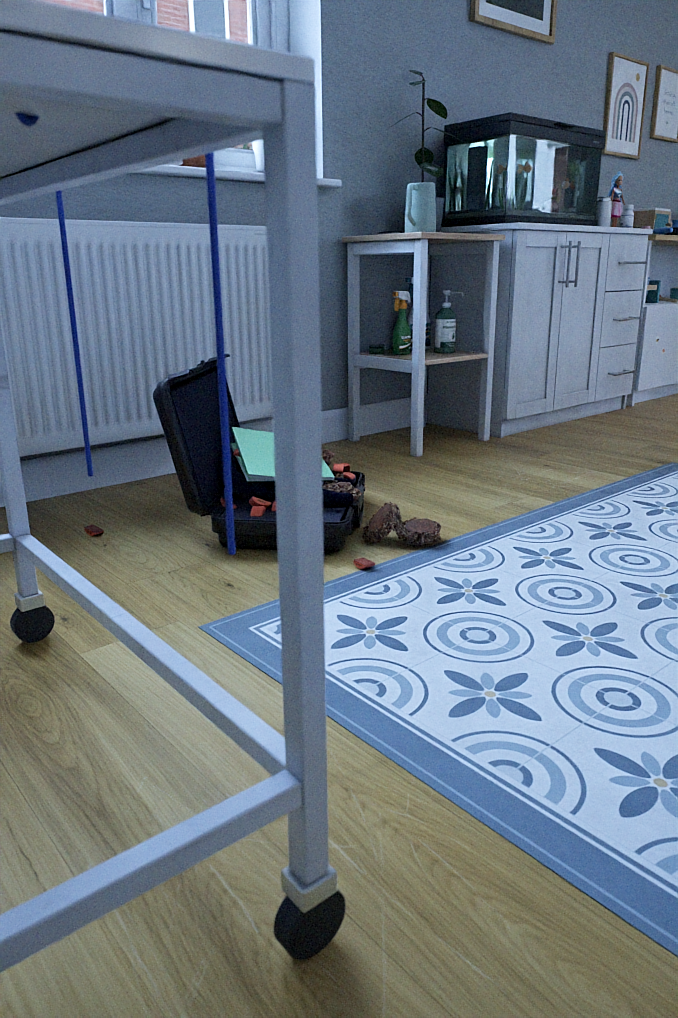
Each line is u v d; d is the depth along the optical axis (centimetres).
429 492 215.8
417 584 152.5
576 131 278.8
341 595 147.8
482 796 91.0
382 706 110.0
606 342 313.5
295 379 53.5
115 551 173.0
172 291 213.5
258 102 47.0
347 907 75.6
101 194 207.2
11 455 120.7
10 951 49.2
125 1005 65.7
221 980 67.9
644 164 378.6
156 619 138.8
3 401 118.0
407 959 69.8
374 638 130.4
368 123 261.1
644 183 382.4
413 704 110.4
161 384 162.7
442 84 279.2
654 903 75.4
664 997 65.9
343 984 67.4
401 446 272.4
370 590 149.9
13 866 81.3
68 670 121.3
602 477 229.1
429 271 286.5
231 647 127.8
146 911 75.4
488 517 193.5
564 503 203.7
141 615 140.5
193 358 223.2
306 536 57.5
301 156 49.7
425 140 279.9
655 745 100.3
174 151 60.0
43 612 130.3
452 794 91.4
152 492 219.1
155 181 216.3
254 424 256.8
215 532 170.5
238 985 67.4
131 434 214.8
